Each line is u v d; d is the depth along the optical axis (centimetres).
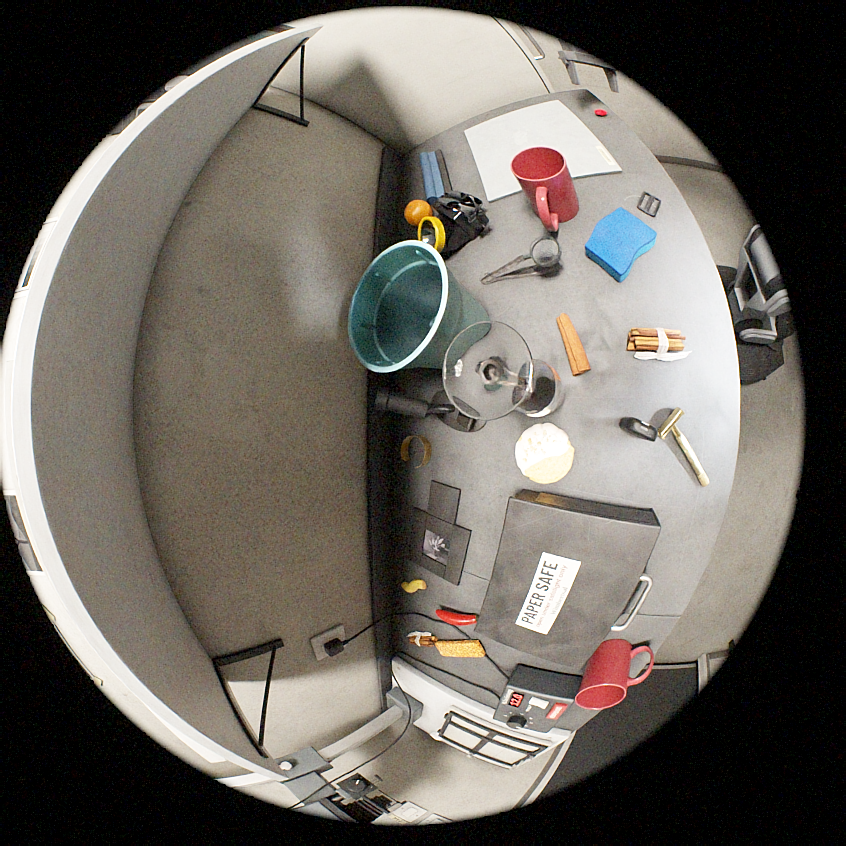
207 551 24.2
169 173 7.8
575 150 17.4
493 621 26.5
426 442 42.4
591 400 25.0
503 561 26.6
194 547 22.8
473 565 36.5
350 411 43.0
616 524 17.6
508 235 30.6
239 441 29.0
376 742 36.6
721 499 10.4
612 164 14.1
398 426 48.1
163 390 20.9
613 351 22.5
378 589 46.7
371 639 47.1
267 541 31.4
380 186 42.7
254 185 24.2
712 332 11.5
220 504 26.6
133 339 15.6
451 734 29.9
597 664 14.7
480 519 36.1
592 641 16.0
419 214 38.0
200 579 22.5
